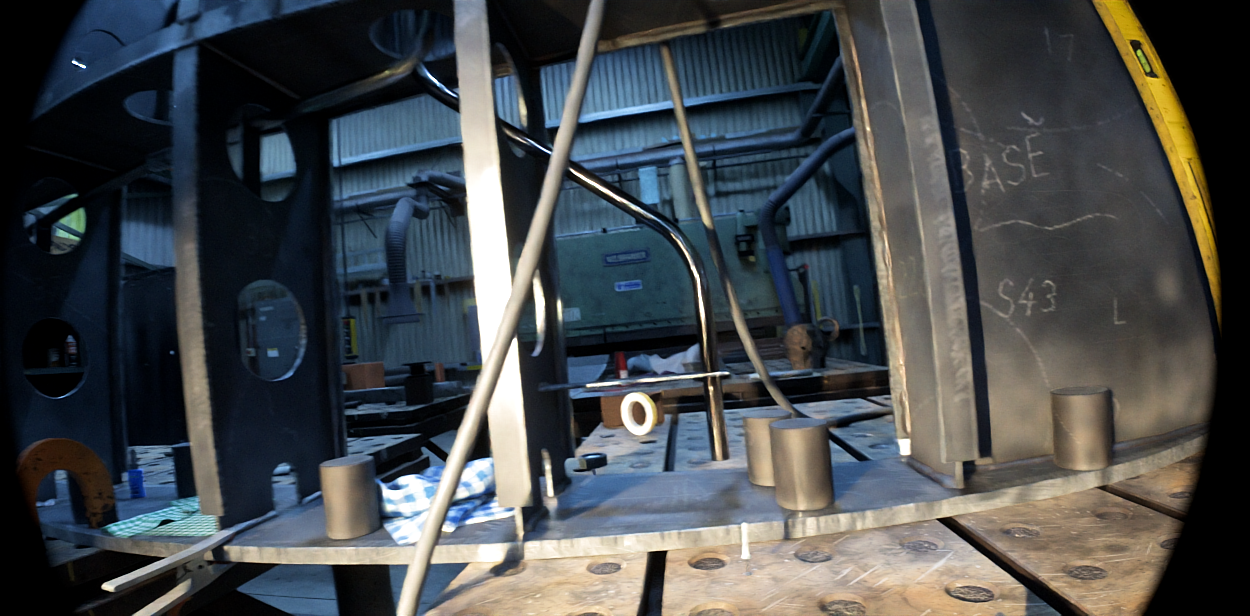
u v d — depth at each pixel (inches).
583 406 109.82
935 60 30.84
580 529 28.28
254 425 34.43
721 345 236.18
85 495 31.81
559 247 248.21
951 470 27.82
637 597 21.96
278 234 38.71
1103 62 29.09
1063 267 29.34
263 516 33.98
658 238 241.50
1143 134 28.58
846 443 45.39
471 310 234.11
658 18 37.15
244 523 32.08
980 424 29.83
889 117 31.21
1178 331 27.91
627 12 36.09
